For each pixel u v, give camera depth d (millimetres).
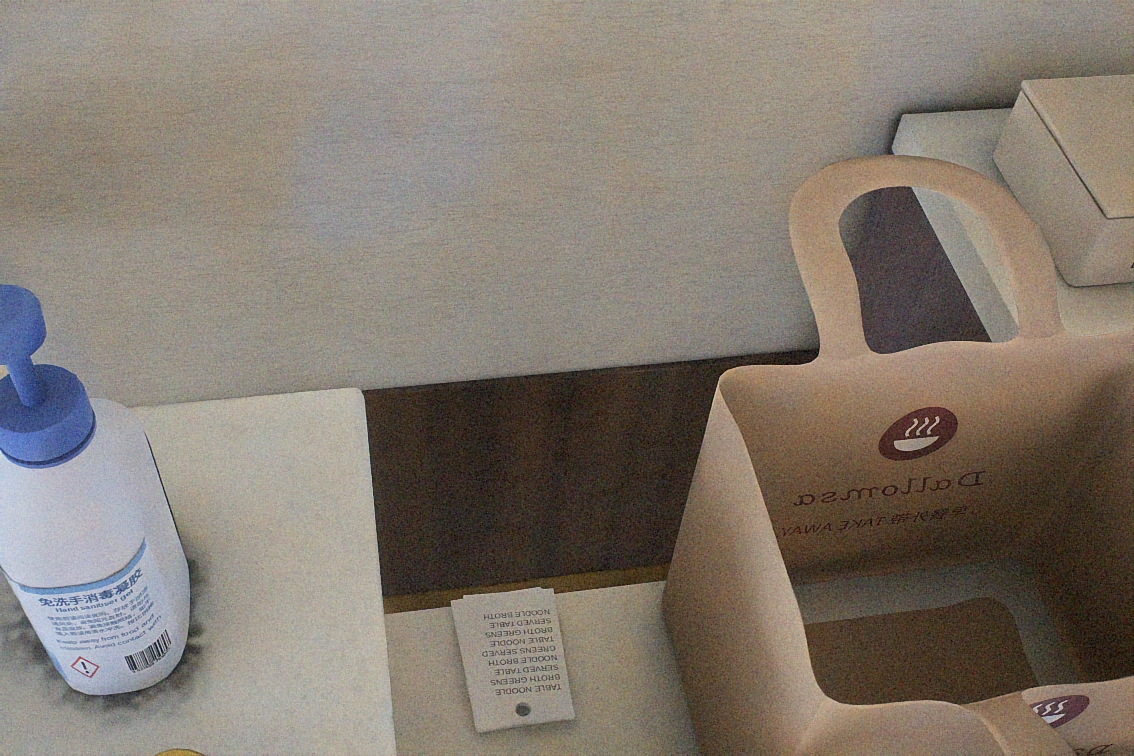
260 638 576
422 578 1648
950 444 748
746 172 1188
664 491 1586
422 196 1139
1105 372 726
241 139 1053
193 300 1190
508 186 1148
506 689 775
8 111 992
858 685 812
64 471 463
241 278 1179
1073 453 794
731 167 1179
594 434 1462
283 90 1022
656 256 1257
